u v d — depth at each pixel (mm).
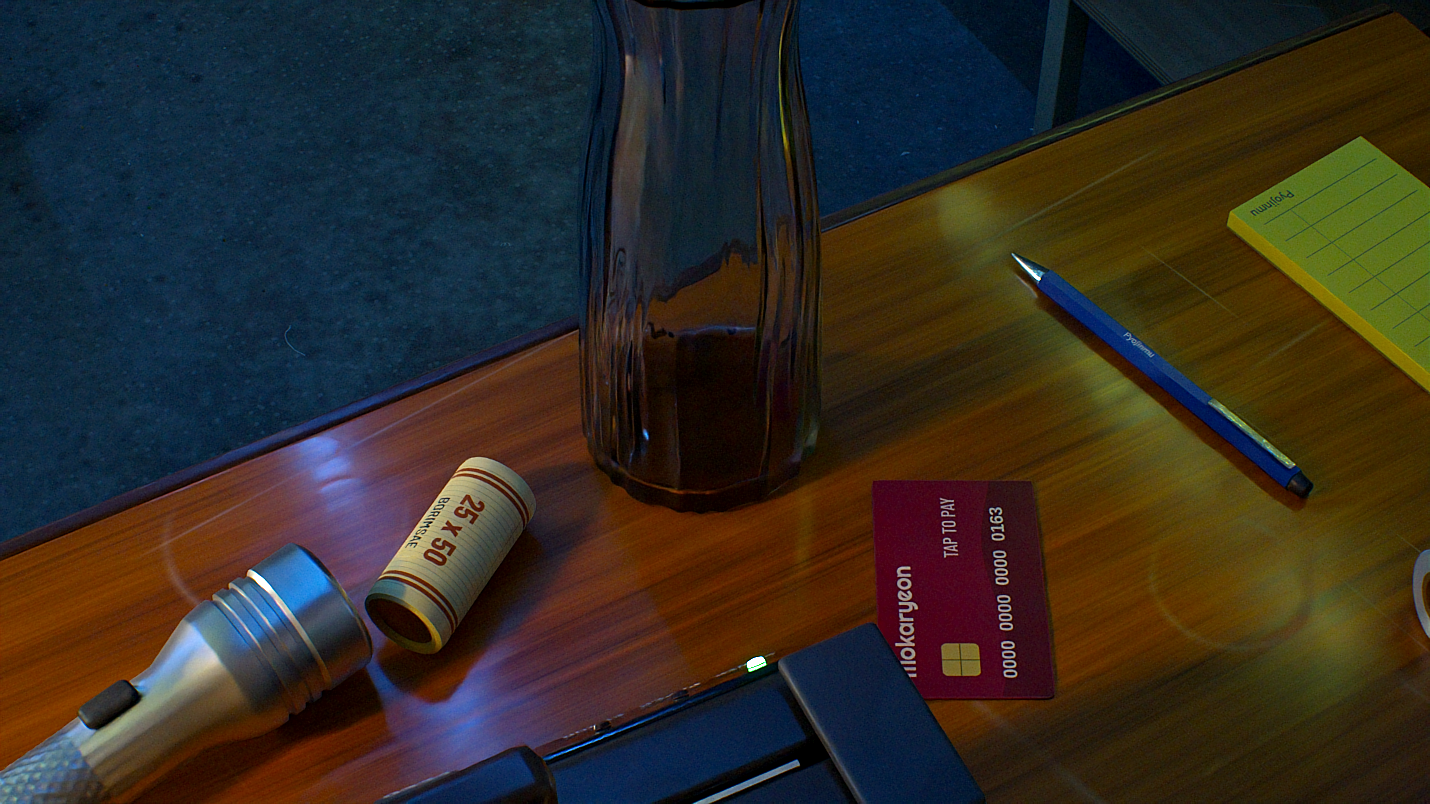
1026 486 673
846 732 452
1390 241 738
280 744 612
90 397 1909
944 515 665
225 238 2049
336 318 1973
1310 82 812
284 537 664
